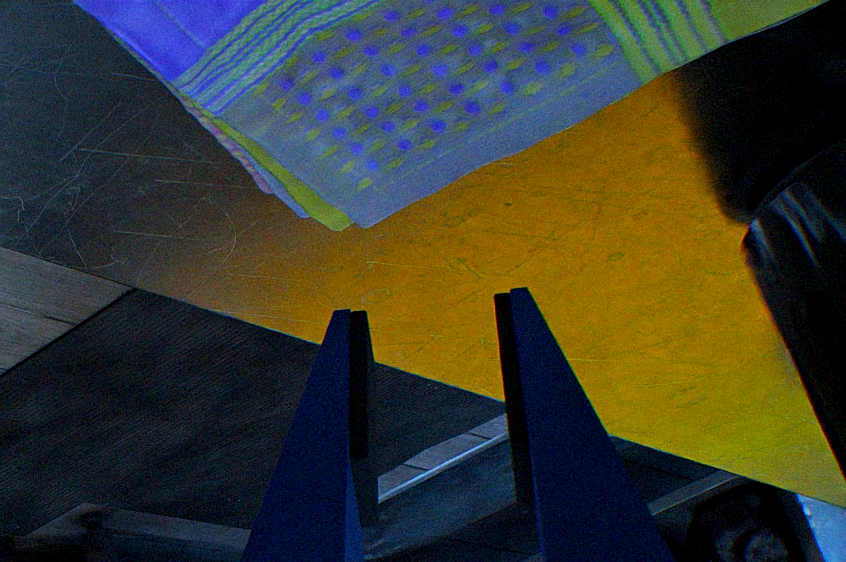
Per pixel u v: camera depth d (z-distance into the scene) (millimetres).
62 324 2381
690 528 3386
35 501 2939
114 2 369
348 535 190
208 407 2758
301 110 429
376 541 3635
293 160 443
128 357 2517
